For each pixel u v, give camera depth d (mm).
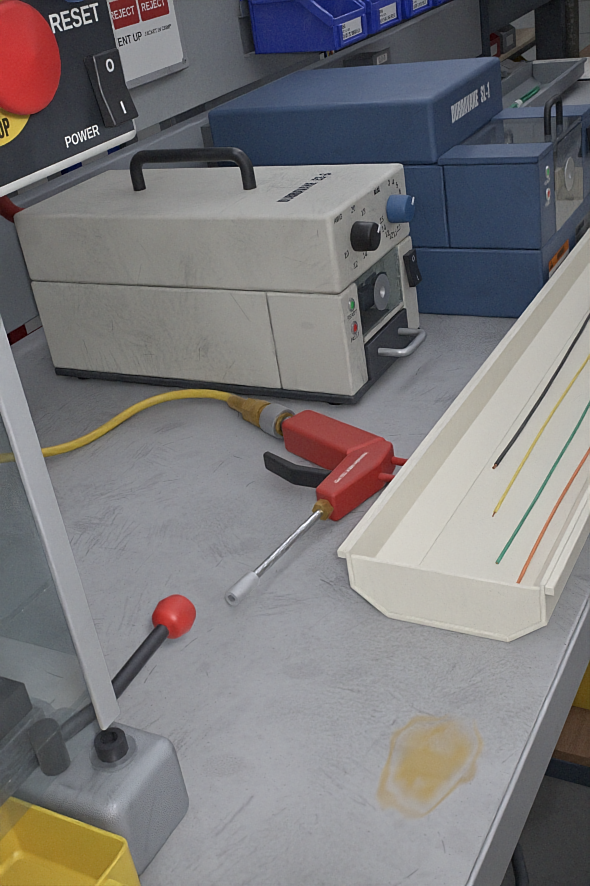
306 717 555
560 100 985
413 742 527
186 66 1264
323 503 707
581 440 763
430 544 672
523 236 945
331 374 860
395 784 505
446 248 990
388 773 511
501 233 954
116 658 624
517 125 1051
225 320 885
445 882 452
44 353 1096
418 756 518
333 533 709
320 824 490
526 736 521
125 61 1164
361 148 979
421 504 694
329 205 812
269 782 518
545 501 698
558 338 916
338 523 719
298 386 883
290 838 486
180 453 848
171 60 1237
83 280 942
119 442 882
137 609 665
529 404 824
